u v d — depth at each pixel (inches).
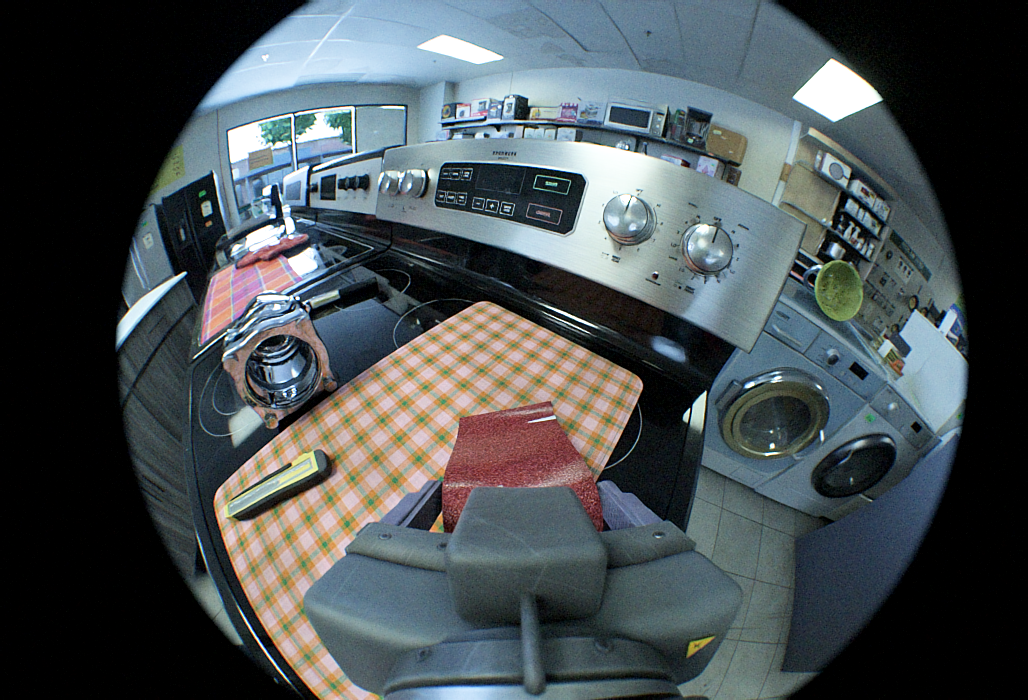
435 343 12.41
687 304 10.20
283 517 4.78
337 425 8.07
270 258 19.17
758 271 8.10
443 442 8.60
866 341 23.70
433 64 79.23
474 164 12.39
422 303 15.17
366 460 7.39
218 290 13.99
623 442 9.70
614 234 9.61
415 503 4.23
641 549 2.40
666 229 9.50
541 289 15.84
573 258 12.03
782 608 18.90
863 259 56.86
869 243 50.32
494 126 126.76
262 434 6.67
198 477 3.64
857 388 19.43
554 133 107.26
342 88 74.84
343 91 77.11
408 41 47.68
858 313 70.34
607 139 108.89
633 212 8.82
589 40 54.52
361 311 13.85
